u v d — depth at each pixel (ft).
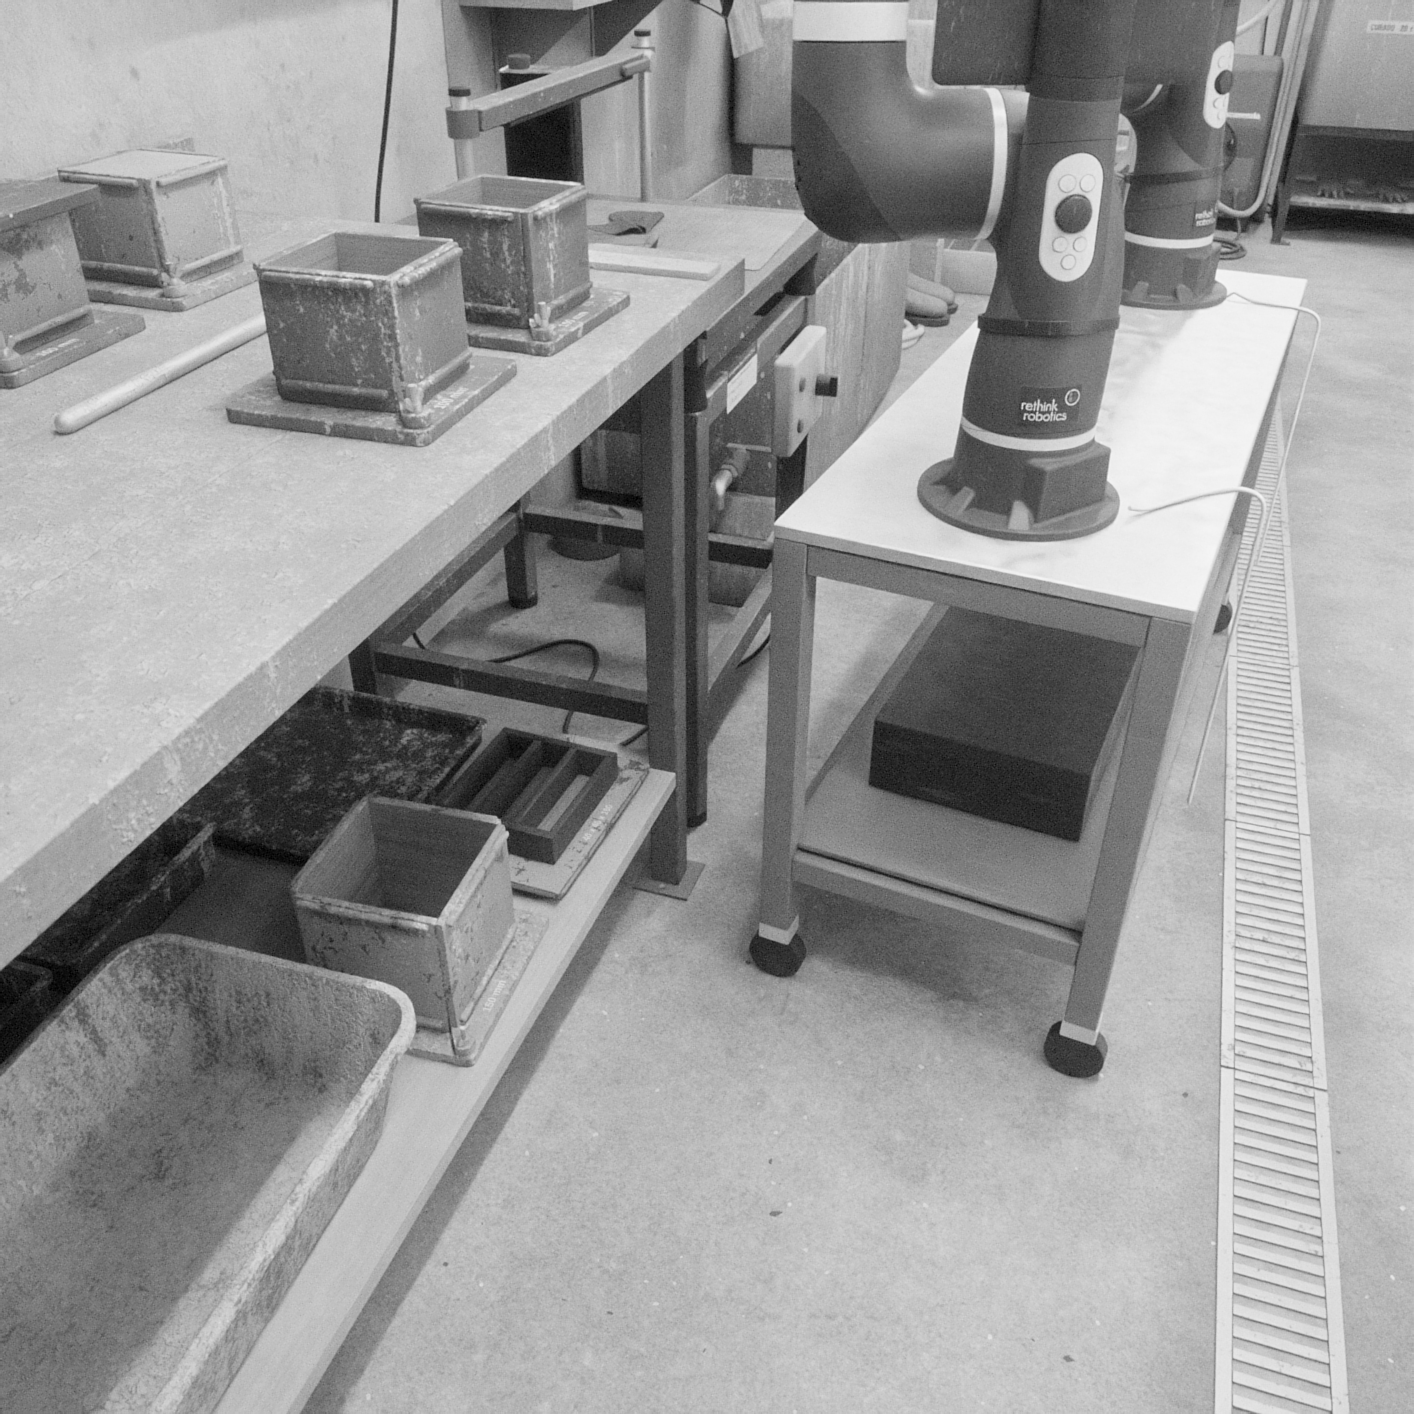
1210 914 5.878
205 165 4.109
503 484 3.112
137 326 3.853
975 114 3.992
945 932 5.776
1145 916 5.866
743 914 5.869
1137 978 5.546
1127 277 6.515
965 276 13.812
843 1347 4.185
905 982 5.523
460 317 3.388
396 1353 4.164
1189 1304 4.312
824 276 9.633
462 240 3.703
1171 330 6.138
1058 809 5.122
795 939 5.446
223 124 5.381
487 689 6.382
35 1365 3.435
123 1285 3.626
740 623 6.728
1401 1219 4.580
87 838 1.988
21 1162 3.725
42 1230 3.759
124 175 3.953
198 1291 3.611
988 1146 4.831
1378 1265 4.432
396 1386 4.076
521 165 6.368
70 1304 3.578
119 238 4.071
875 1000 5.436
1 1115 3.667
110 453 3.111
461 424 3.271
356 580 2.584
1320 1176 4.711
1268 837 6.331
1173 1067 5.144
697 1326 4.243
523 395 3.443
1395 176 16.287
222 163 4.157
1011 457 4.267
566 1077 5.094
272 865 5.133
